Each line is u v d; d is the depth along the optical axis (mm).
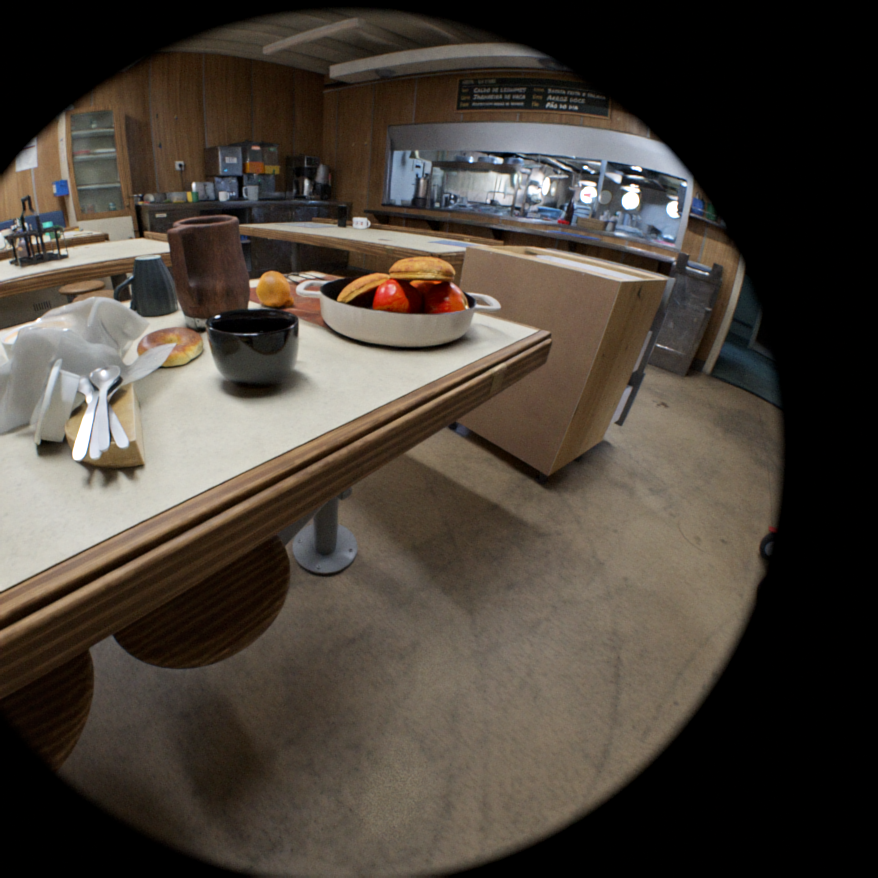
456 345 646
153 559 266
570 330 1187
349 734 785
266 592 576
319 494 379
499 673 905
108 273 1371
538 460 1435
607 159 2746
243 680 872
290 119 4192
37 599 224
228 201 3615
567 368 1236
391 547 1237
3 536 261
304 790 690
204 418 414
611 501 1460
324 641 967
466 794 686
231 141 3868
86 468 334
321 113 4418
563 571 1173
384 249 1889
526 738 775
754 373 3032
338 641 969
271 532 350
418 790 695
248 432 395
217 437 385
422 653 948
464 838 613
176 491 315
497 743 769
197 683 857
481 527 1326
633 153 2558
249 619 539
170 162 3554
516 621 1027
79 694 432
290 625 1000
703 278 2298
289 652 938
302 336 651
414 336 592
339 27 2325
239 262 623
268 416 423
